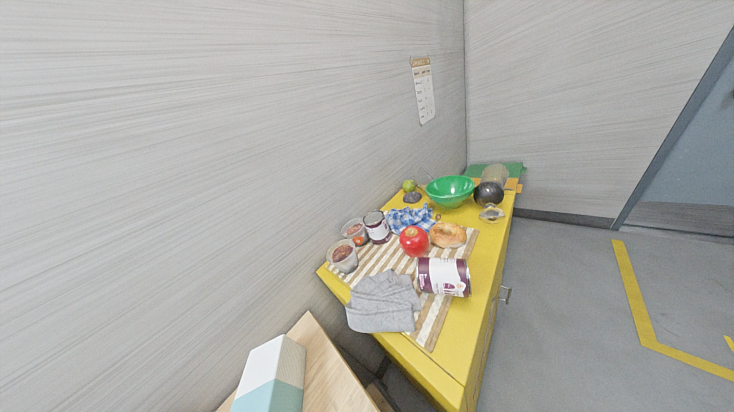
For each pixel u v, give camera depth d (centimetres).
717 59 69.9
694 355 70.1
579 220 131.6
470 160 158.8
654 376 69.2
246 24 33.3
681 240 103.8
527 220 154.0
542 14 90.0
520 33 98.2
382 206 74.3
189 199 31.1
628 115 91.1
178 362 33.2
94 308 25.5
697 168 91.0
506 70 110.3
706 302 80.6
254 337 42.9
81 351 25.2
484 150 146.2
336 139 52.2
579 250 118.4
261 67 36.0
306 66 42.6
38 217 21.5
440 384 23.8
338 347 58.6
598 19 81.2
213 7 29.8
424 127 91.6
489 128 134.7
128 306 27.8
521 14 94.2
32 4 19.6
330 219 54.9
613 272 101.8
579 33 86.4
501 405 75.7
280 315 47.1
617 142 98.7
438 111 101.3
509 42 102.7
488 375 84.3
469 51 116.2
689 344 72.7
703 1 65.9
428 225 52.1
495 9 98.9
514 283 114.7
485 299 30.7
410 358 27.3
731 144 81.7
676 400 63.6
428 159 100.8
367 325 31.6
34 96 20.4
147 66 25.8
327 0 44.1
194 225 32.0
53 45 20.7
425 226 52.2
